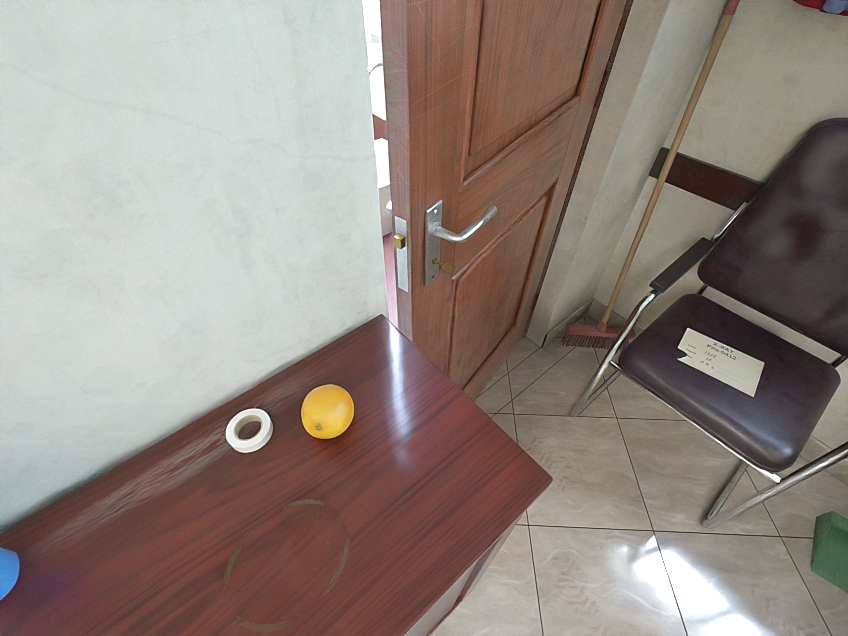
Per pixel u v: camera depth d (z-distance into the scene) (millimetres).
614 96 1046
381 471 472
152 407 481
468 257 838
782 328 1310
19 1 242
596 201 1240
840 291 1048
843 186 975
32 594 390
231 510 443
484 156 716
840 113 984
